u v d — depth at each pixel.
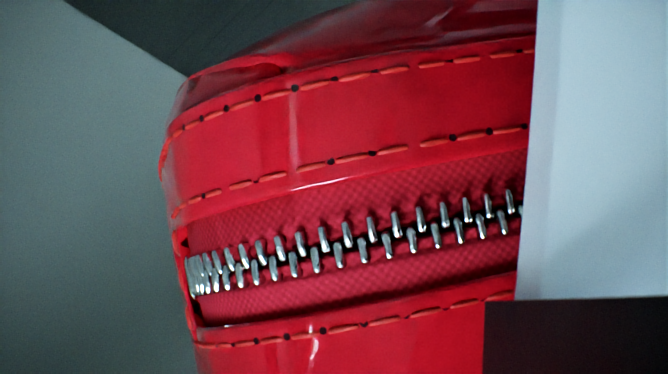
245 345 0.090
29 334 0.330
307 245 0.087
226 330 0.092
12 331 0.330
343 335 0.085
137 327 0.331
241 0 0.906
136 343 0.328
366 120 0.085
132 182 0.359
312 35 0.092
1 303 0.335
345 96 0.086
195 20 0.853
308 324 0.086
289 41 0.092
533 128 0.064
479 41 0.089
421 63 0.087
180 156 0.097
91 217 0.352
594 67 0.056
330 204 0.086
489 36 0.091
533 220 0.063
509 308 0.061
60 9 0.401
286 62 0.089
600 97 0.055
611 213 0.053
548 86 0.062
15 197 0.357
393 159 0.085
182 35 0.848
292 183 0.086
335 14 0.098
